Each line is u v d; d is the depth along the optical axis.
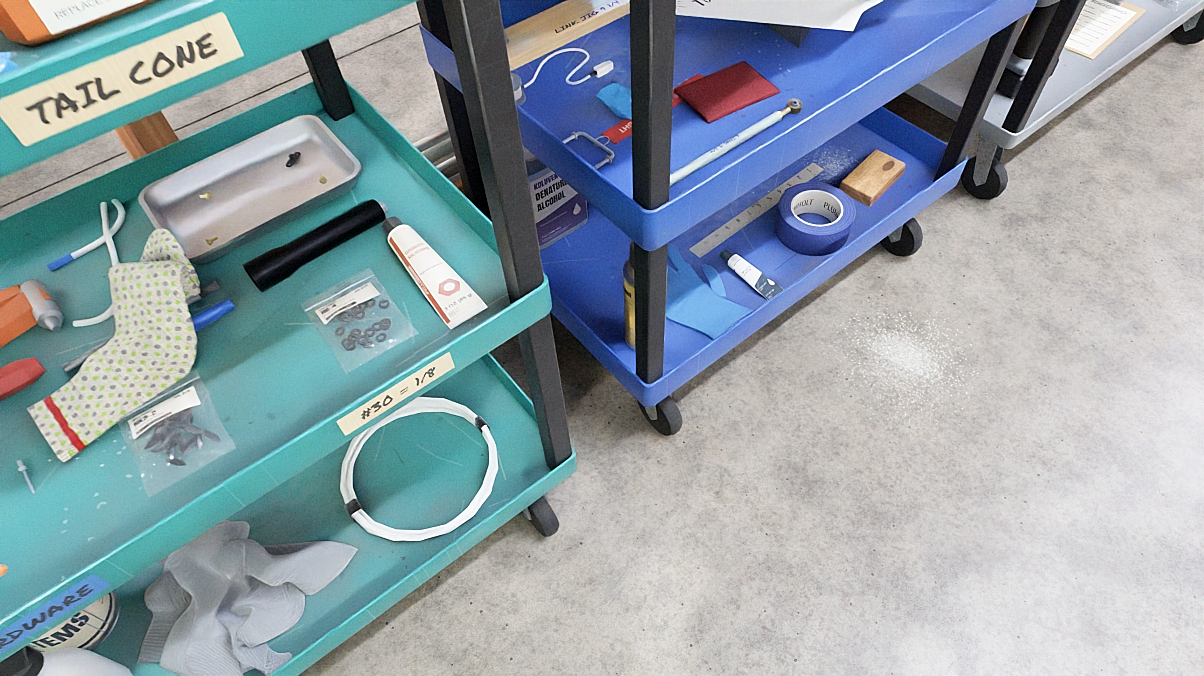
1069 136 1.600
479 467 1.018
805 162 1.348
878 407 1.233
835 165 1.339
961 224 1.463
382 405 0.659
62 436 0.663
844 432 1.208
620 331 1.143
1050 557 1.079
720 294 1.171
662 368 1.016
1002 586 1.058
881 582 1.067
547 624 1.051
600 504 1.152
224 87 1.816
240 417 0.678
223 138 0.877
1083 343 1.291
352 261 0.785
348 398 0.686
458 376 1.106
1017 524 1.109
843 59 0.990
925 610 1.042
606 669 1.013
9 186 1.634
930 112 1.663
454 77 0.971
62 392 0.689
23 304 0.741
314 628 0.902
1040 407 1.221
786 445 1.199
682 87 0.953
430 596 1.080
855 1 0.976
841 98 0.857
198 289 0.747
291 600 0.915
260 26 0.397
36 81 0.349
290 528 0.977
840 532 1.112
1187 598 1.039
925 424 1.211
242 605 0.888
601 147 0.900
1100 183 1.514
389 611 1.069
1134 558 1.073
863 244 1.191
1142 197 1.487
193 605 0.904
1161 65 1.729
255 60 0.406
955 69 1.473
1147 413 1.208
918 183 1.306
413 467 1.022
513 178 0.595
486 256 0.782
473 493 0.997
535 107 0.955
